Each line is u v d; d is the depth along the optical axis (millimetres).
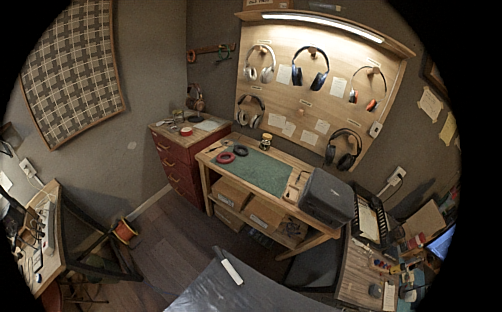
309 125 573
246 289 242
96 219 693
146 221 1086
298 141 664
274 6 238
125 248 840
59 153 341
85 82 307
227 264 278
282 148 790
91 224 600
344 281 245
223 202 904
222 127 827
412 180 261
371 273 227
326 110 473
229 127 917
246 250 987
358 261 284
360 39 175
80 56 202
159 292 642
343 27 168
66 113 290
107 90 441
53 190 323
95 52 256
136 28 355
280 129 695
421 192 215
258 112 718
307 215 459
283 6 223
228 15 416
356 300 174
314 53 301
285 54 426
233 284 251
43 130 196
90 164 561
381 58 161
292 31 329
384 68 176
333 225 391
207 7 411
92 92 371
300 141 656
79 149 460
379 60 173
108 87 436
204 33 564
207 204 1046
